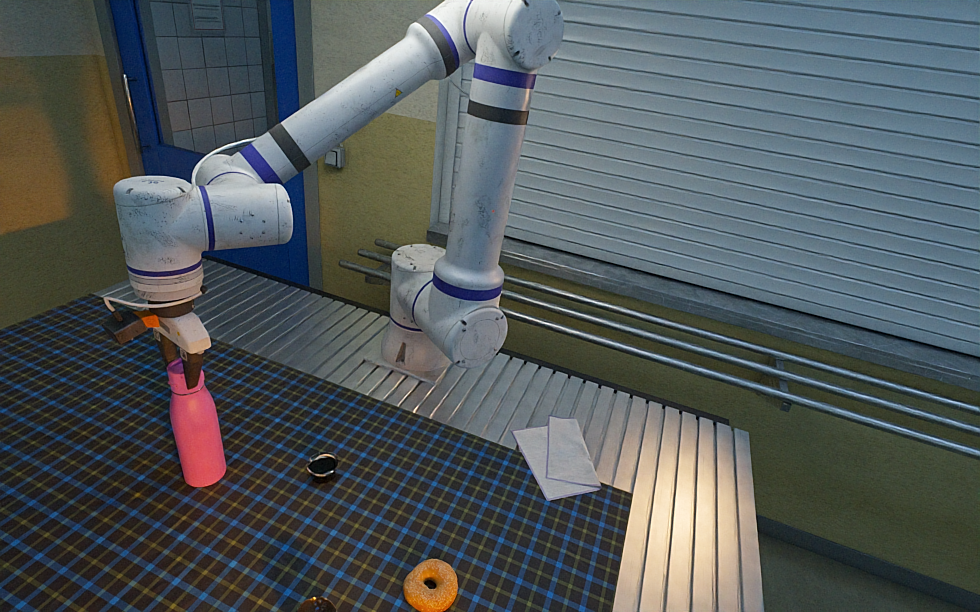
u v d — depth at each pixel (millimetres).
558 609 862
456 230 1073
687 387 1925
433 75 1013
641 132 1708
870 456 1776
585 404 1334
